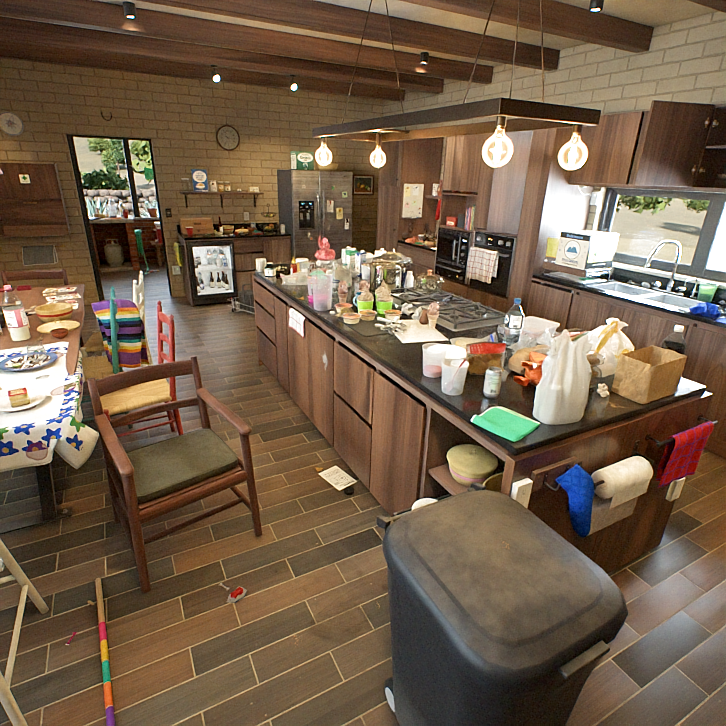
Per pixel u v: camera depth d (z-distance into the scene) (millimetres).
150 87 5765
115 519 2464
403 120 2357
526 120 2371
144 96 5769
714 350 3108
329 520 2545
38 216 5453
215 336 5258
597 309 3827
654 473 2098
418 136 3177
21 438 1876
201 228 6303
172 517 2533
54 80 5324
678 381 1987
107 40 4259
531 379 1966
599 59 4117
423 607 1183
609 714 1663
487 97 5333
